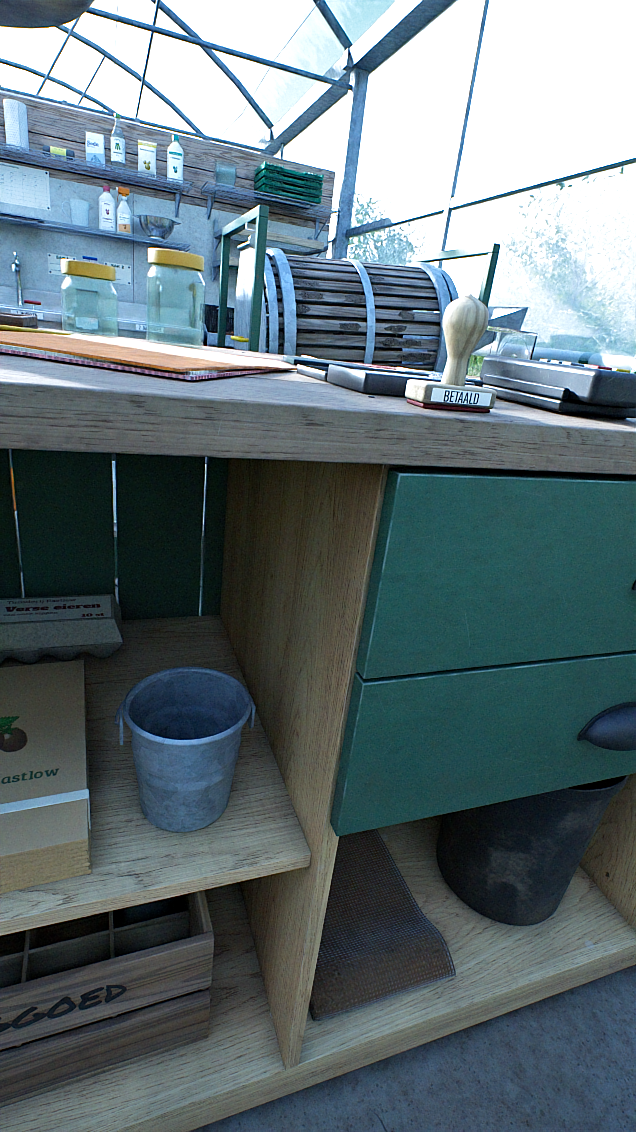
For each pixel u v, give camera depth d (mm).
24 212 3493
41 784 551
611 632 523
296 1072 698
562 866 842
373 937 837
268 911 738
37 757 582
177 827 567
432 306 2059
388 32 3293
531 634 488
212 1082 667
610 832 954
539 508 434
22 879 493
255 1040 712
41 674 711
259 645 743
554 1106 776
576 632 507
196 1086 662
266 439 340
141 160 3465
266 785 645
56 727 626
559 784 596
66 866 506
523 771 565
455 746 514
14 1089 619
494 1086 789
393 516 393
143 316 3926
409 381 415
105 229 3535
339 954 802
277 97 4990
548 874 843
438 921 889
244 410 329
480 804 563
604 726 563
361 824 514
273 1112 734
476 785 548
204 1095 655
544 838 810
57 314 3194
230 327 3821
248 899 849
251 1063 689
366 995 761
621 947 885
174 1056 686
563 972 842
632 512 470
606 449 433
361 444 362
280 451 346
